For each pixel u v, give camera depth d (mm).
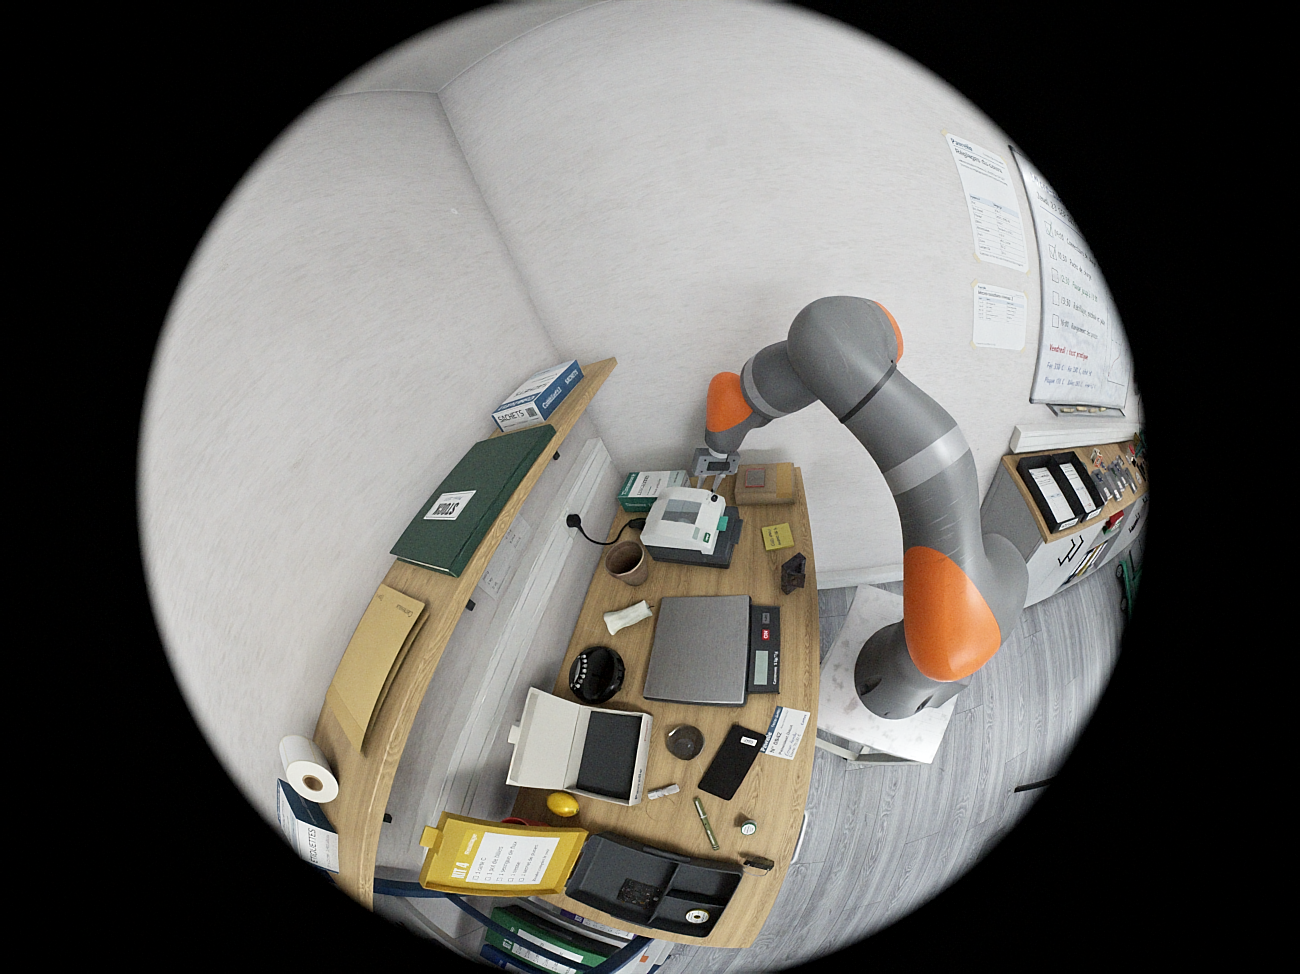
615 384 988
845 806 618
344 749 164
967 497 230
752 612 647
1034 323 318
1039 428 499
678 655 622
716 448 798
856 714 451
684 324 801
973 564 210
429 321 511
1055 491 429
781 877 193
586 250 695
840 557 1324
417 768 328
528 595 681
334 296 296
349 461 369
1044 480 489
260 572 193
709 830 330
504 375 730
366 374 392
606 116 392
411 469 489
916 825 326
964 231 308
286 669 187
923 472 270
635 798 407
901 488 306
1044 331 296
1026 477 543
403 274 427
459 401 600
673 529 781
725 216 564
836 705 488
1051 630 458
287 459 259
